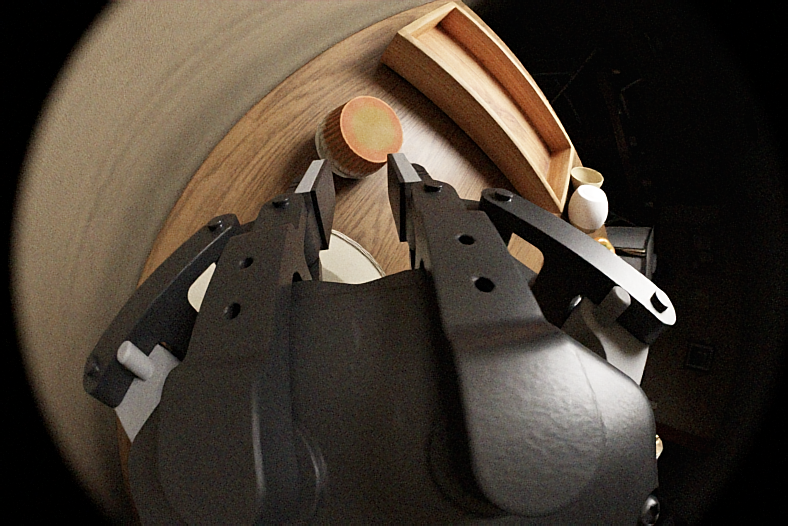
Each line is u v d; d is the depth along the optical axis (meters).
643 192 1.075
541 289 0.050
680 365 1.037
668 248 1.678
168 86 0.069
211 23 0.057
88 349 0.064
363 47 0.181
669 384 1.054
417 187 0.058
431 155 0.231
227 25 0.070
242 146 0.149
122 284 0.120
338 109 0.136
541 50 1.604
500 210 0.052
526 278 0.061
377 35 0.184
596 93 2.211
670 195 1.790
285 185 0.171
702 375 0.737
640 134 0.995
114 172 0.064
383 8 0.211
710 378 0.628
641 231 0.682
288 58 0.176
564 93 1.001
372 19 0.226
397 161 0.079
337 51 0.170
